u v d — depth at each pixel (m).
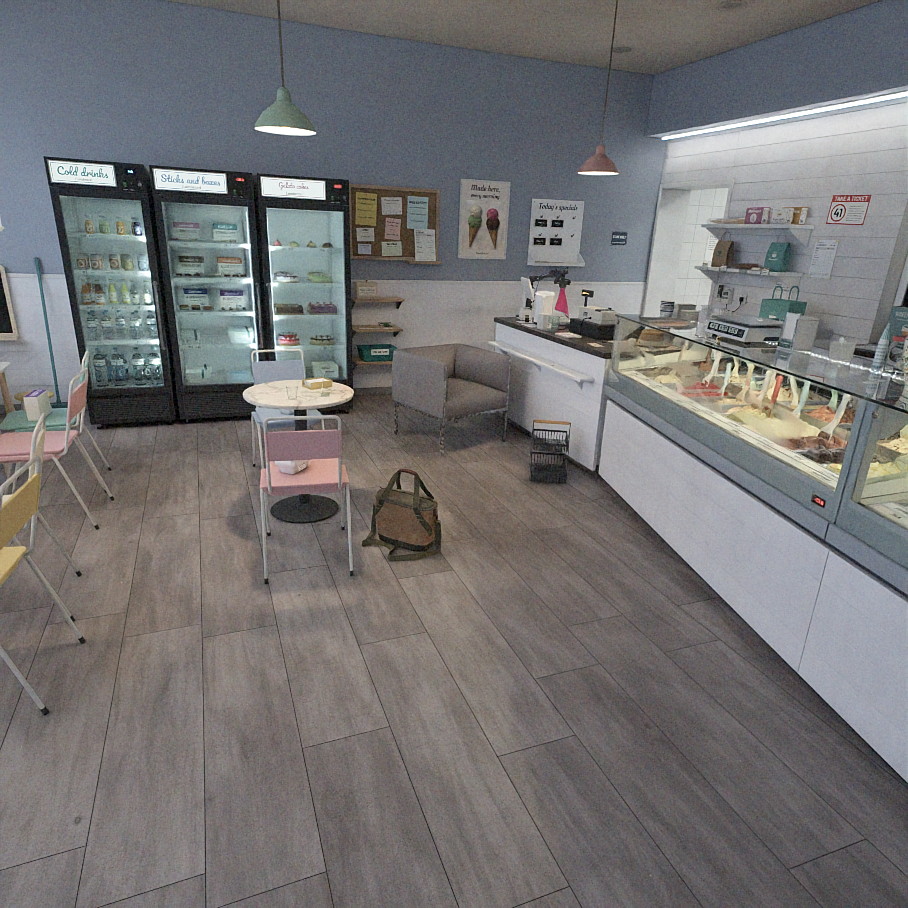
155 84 5.178
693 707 2.413
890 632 2.078
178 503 3.951
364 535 3.634
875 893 1.772
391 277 6.350
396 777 2.054
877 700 2.136
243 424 5.529
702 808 1.994
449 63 5.906
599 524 3.891
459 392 4.966
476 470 4.685
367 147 5.884
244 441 5.104
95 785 1.995
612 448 4.249
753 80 5.518
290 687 2.429
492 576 3.256
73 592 2.990
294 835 1.852
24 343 5.428
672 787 2.063
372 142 5.886
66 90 4.997
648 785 2.065
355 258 6.147
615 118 6.651
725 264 5.951
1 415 5.501
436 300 6.589
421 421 5.821
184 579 3.125
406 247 6.295
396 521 3.461
